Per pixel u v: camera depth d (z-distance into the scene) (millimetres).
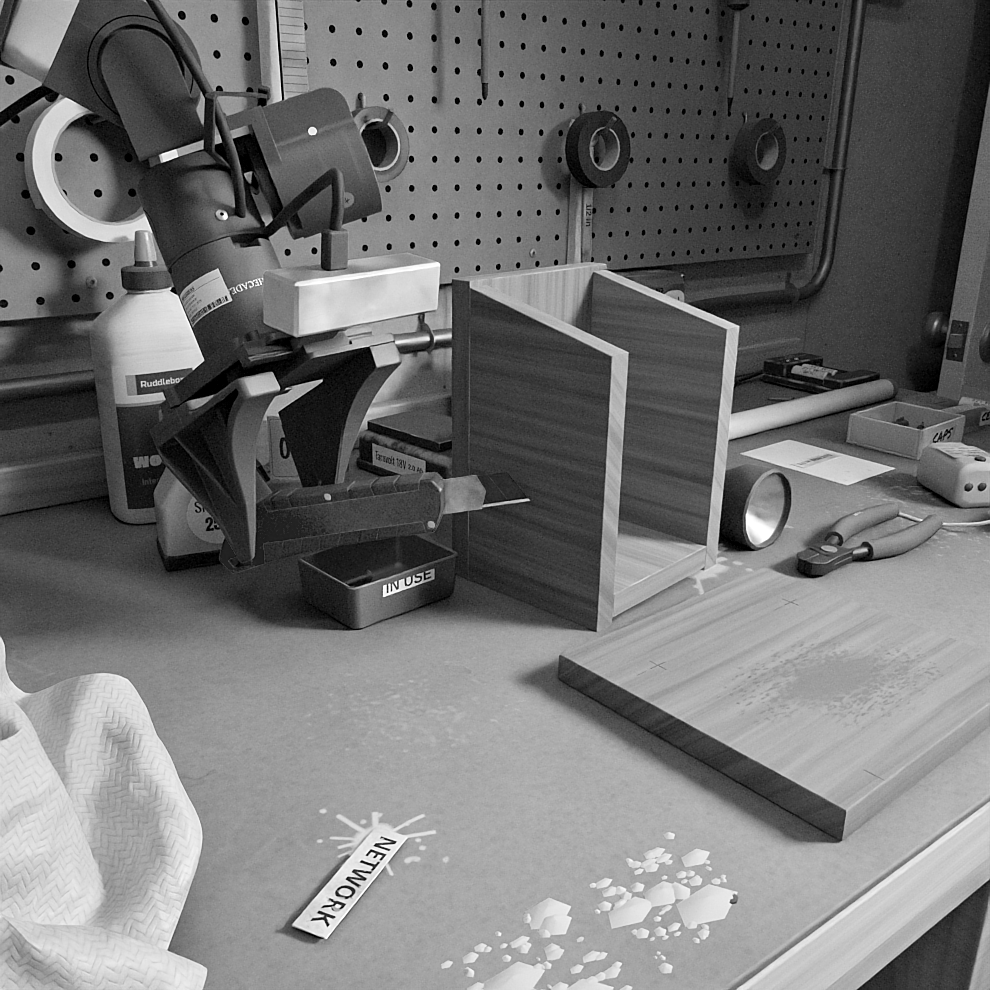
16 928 265
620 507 724
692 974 354
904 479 889
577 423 572
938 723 482
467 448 639
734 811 441
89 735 382
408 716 510
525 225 994
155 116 479
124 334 704
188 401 500
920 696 506
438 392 1015
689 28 1055
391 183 889
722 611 595
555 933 371
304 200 479
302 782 456
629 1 996
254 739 488
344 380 543
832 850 418
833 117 1281
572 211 1026
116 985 283
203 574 671
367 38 837
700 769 470
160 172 508
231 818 431
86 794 369
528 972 351
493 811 438
